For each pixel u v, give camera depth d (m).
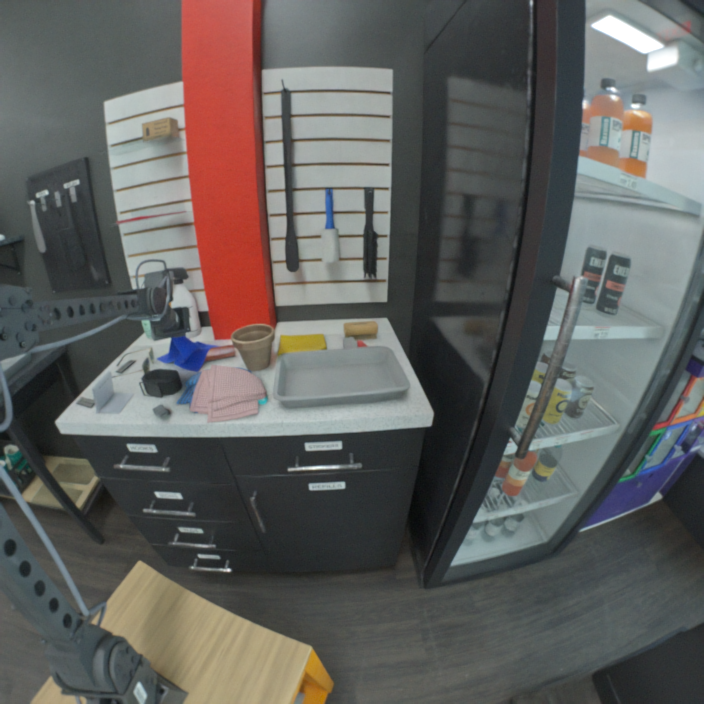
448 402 0.777
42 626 0.161
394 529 0.918
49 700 0.205
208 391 0.644
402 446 0.721
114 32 0.516
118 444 0.651
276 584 1.069
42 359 0.882
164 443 0.658
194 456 0.685
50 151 0.662
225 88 0.606
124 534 1.175
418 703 0.673
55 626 0.165
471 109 0.487
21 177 0.674
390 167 0.843
